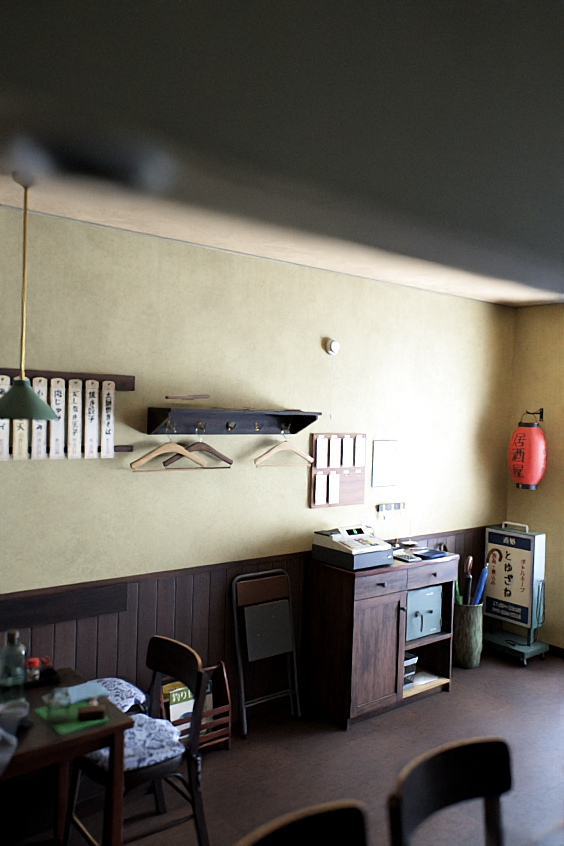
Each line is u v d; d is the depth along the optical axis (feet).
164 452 11.697
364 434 14.610
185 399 11.238
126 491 11.285
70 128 1.322
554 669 16.075
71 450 10.581
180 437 11.881
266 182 1.605
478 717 13.417
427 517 16.086
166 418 10.979
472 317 16.877
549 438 17.169
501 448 17.841
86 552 10.893
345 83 1.702
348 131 1.715
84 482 10.830
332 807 4.864
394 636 13.376
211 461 12.294
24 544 10.281
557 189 2.321
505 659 16.631
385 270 13.723
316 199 1.724
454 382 16.530
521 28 2.158
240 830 9.616
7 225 9.962
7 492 10.099
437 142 1.927
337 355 14.112
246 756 11.650
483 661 16.452
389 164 1.810
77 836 9.372
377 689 13.128
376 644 13.065
